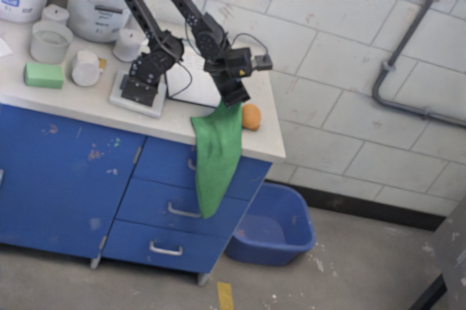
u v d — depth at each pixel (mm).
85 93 1905
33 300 2184
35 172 2008
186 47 2236
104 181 2059
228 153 1982
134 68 1881
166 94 2029
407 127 2744
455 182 2990
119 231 2215
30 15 2021
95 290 2298
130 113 1916
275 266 2675
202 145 1953
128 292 2342
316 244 2846
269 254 2601
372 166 2874
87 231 2200
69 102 1856
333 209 3019
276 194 2789
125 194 2105
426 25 2423
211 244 2299
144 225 2206
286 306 2553
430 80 2593
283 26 2374
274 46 2426
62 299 2227
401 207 3061
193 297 2428
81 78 1900
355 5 2342
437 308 2839
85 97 1894
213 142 1961
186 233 2251
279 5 2316
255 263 2646
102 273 2357
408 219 3114
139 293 2355
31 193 2064
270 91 2244
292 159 2804
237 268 2598
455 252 2119
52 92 1859
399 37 2447
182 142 1985
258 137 2050
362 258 2887
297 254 2765
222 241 2294
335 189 2947
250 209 2806
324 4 2329
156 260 2329
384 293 2788
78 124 1903
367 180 2928
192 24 1790
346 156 2821
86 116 1860
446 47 2495
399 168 2897
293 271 2691
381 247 2980
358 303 2697
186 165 2047
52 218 2145
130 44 2032
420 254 3043
